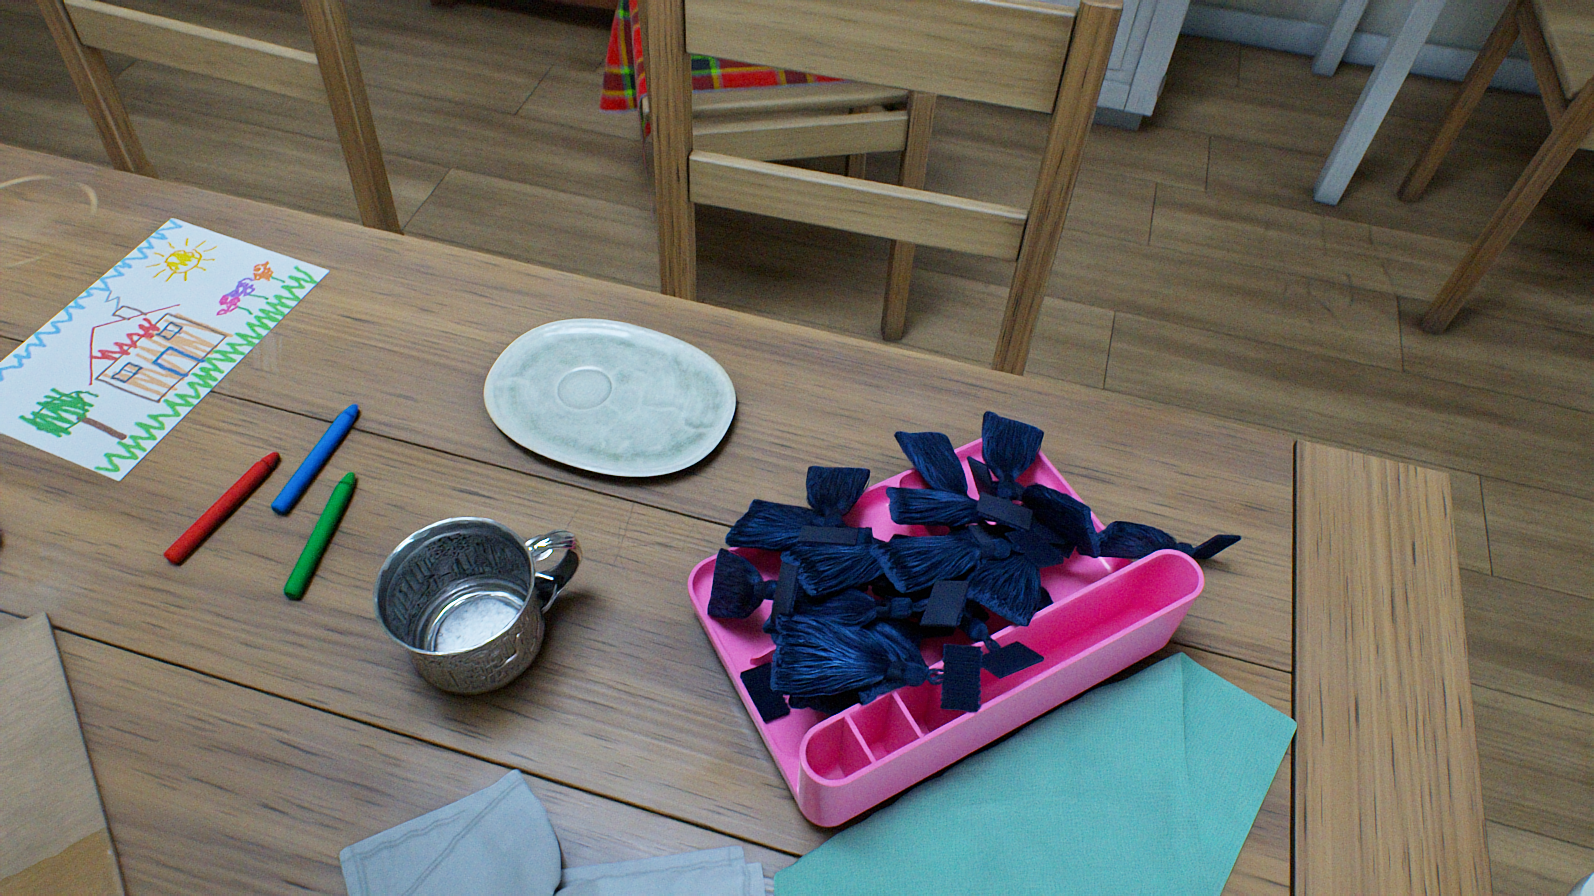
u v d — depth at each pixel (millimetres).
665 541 648
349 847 532
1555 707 1403
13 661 585
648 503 666
